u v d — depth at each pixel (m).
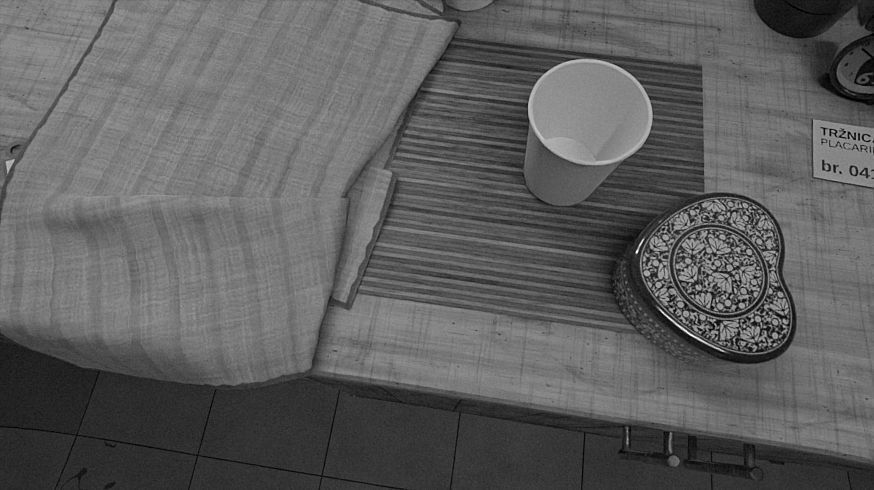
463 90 0.464
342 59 0.471
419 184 0.434
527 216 0.425
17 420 1.299
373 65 0.469
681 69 0.470
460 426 1.289
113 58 0.476
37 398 1.315
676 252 0.364
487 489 1.243
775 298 0.354
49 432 1.289
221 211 0.405
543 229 0.421
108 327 0.395
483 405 0.773
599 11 0.492
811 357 0.388
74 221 0.408
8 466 1.267
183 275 0.408
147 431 1.288
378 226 0.419
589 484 1.245
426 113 0.456
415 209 0.427
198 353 0.390
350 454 1.269
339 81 0.463
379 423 1.292
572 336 0.394
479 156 0.443
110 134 0.450
